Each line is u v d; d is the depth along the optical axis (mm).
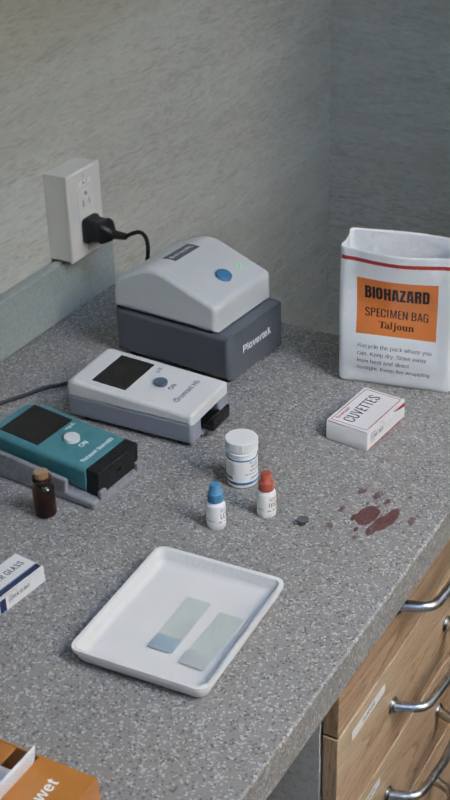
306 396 1500
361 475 1366
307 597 1198
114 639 1142
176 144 1824
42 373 1540
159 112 1760
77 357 1573
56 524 1287
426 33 2097
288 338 1619
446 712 1644
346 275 1456
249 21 1913
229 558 1245
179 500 1324
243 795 998
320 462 1386
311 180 2259
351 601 1194
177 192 1862
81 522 1290
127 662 1118
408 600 1369
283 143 2124
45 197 1578
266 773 1029
